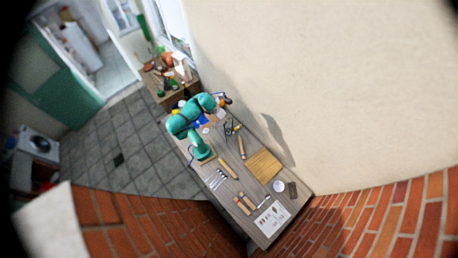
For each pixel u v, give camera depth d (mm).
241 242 1284
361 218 445
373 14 219
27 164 975
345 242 418
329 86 454
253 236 866
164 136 2073
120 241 215
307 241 631
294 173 1111
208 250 560
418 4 133
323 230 603
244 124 1297
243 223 909
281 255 698
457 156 188
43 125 1491
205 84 1439
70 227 137
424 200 244
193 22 837
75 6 2475
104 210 234
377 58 277
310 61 452
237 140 1236
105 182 1628
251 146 1213
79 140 1922
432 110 217
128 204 334
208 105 684
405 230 241
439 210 182
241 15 530
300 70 510
